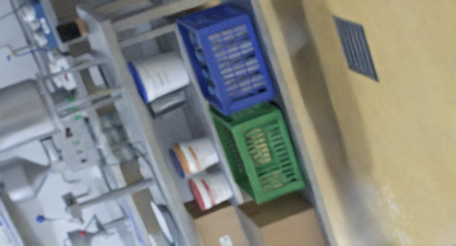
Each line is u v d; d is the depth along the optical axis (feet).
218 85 11.408
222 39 11.249
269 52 11.251
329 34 11.296
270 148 13.002
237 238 18.231
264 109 12.462
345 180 13.276
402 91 9.982
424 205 10.814
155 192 12.166
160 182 11.498
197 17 11.802
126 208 17.026
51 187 18.469
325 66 11.950
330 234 12.407
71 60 15.321
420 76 9.379
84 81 17.985
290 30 12.619
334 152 13.188
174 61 16.421
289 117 11.656
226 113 11.565
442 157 9.737
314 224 12.528
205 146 17.191
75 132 16.360
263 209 12.790
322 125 13.161
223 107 11.540
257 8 11.015
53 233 18.804
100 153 17.118
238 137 11.752
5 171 16.367
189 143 17.237
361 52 10.597
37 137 10.663
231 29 11.395
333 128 12.759
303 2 11.644
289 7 12.230
